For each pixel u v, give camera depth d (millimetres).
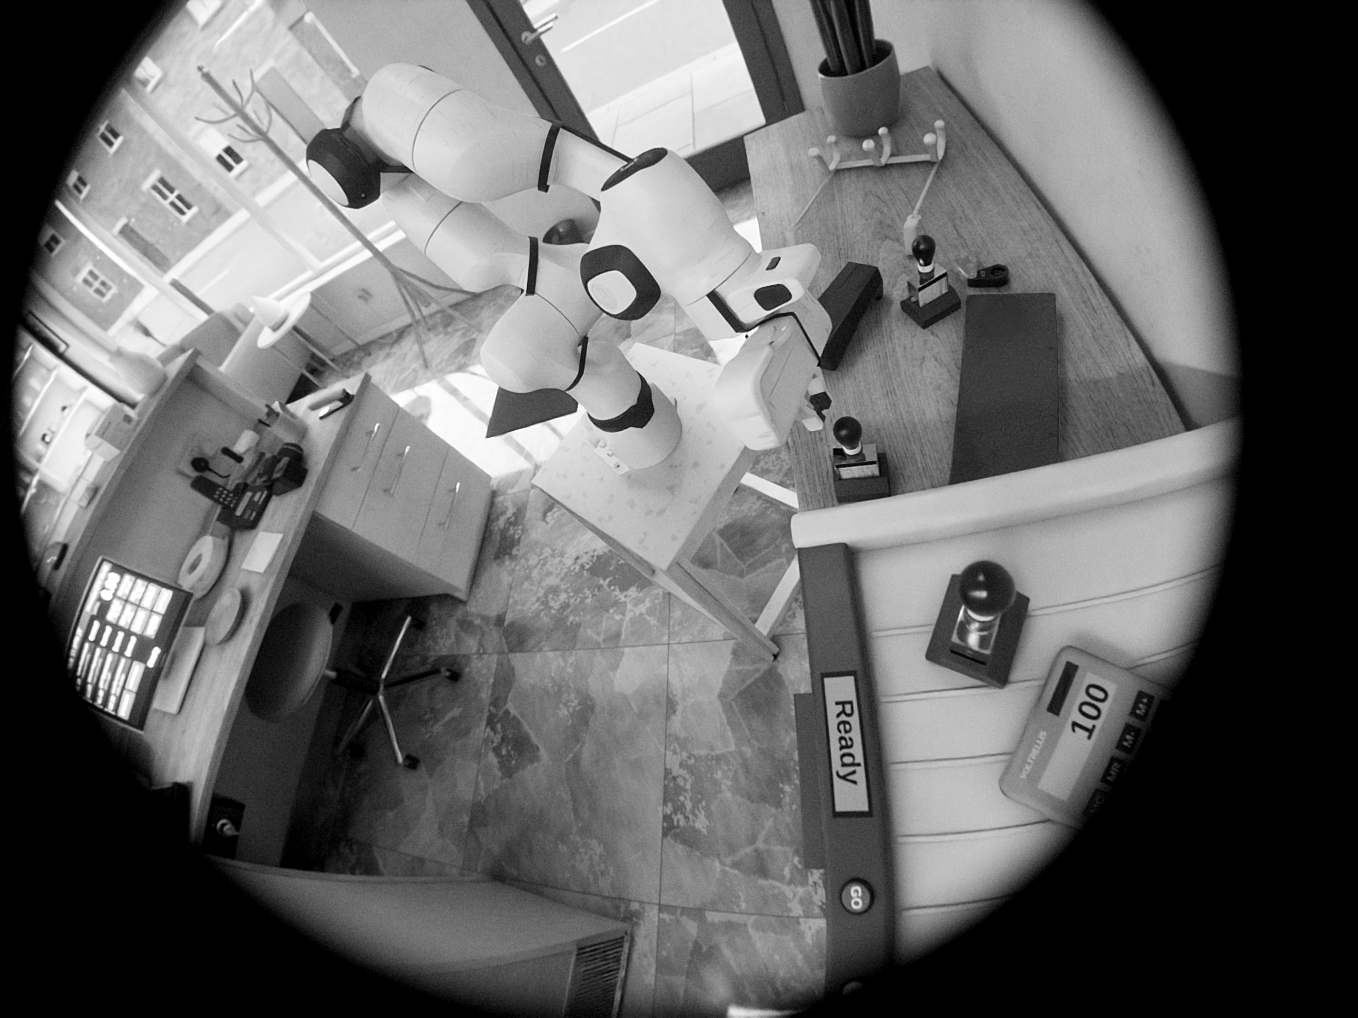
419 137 540
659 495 938
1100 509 347
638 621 1535
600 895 1151
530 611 1732
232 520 1413
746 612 1404
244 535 1415
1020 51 647
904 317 732
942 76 1040
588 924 1021
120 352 1436
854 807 305
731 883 1055
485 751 1512
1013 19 626
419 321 3449
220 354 3451
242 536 1418
